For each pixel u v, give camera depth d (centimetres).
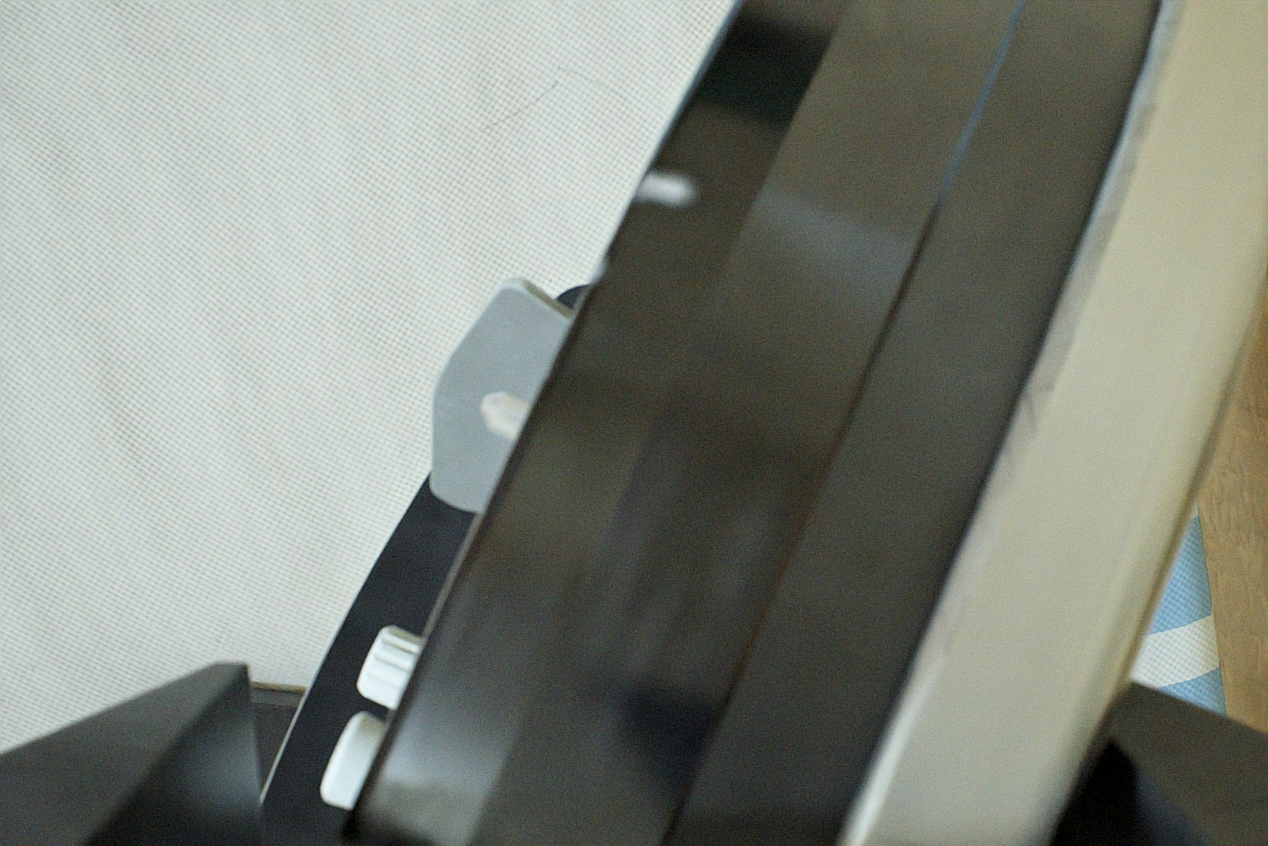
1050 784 12.1
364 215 51.6
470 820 12.4
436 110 51.5
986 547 12.3
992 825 12.0
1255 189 13.4
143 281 51.0
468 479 18.0
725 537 12.5
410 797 12.5
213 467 51.9
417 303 52.1
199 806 13.4
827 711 12.3
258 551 52.4
